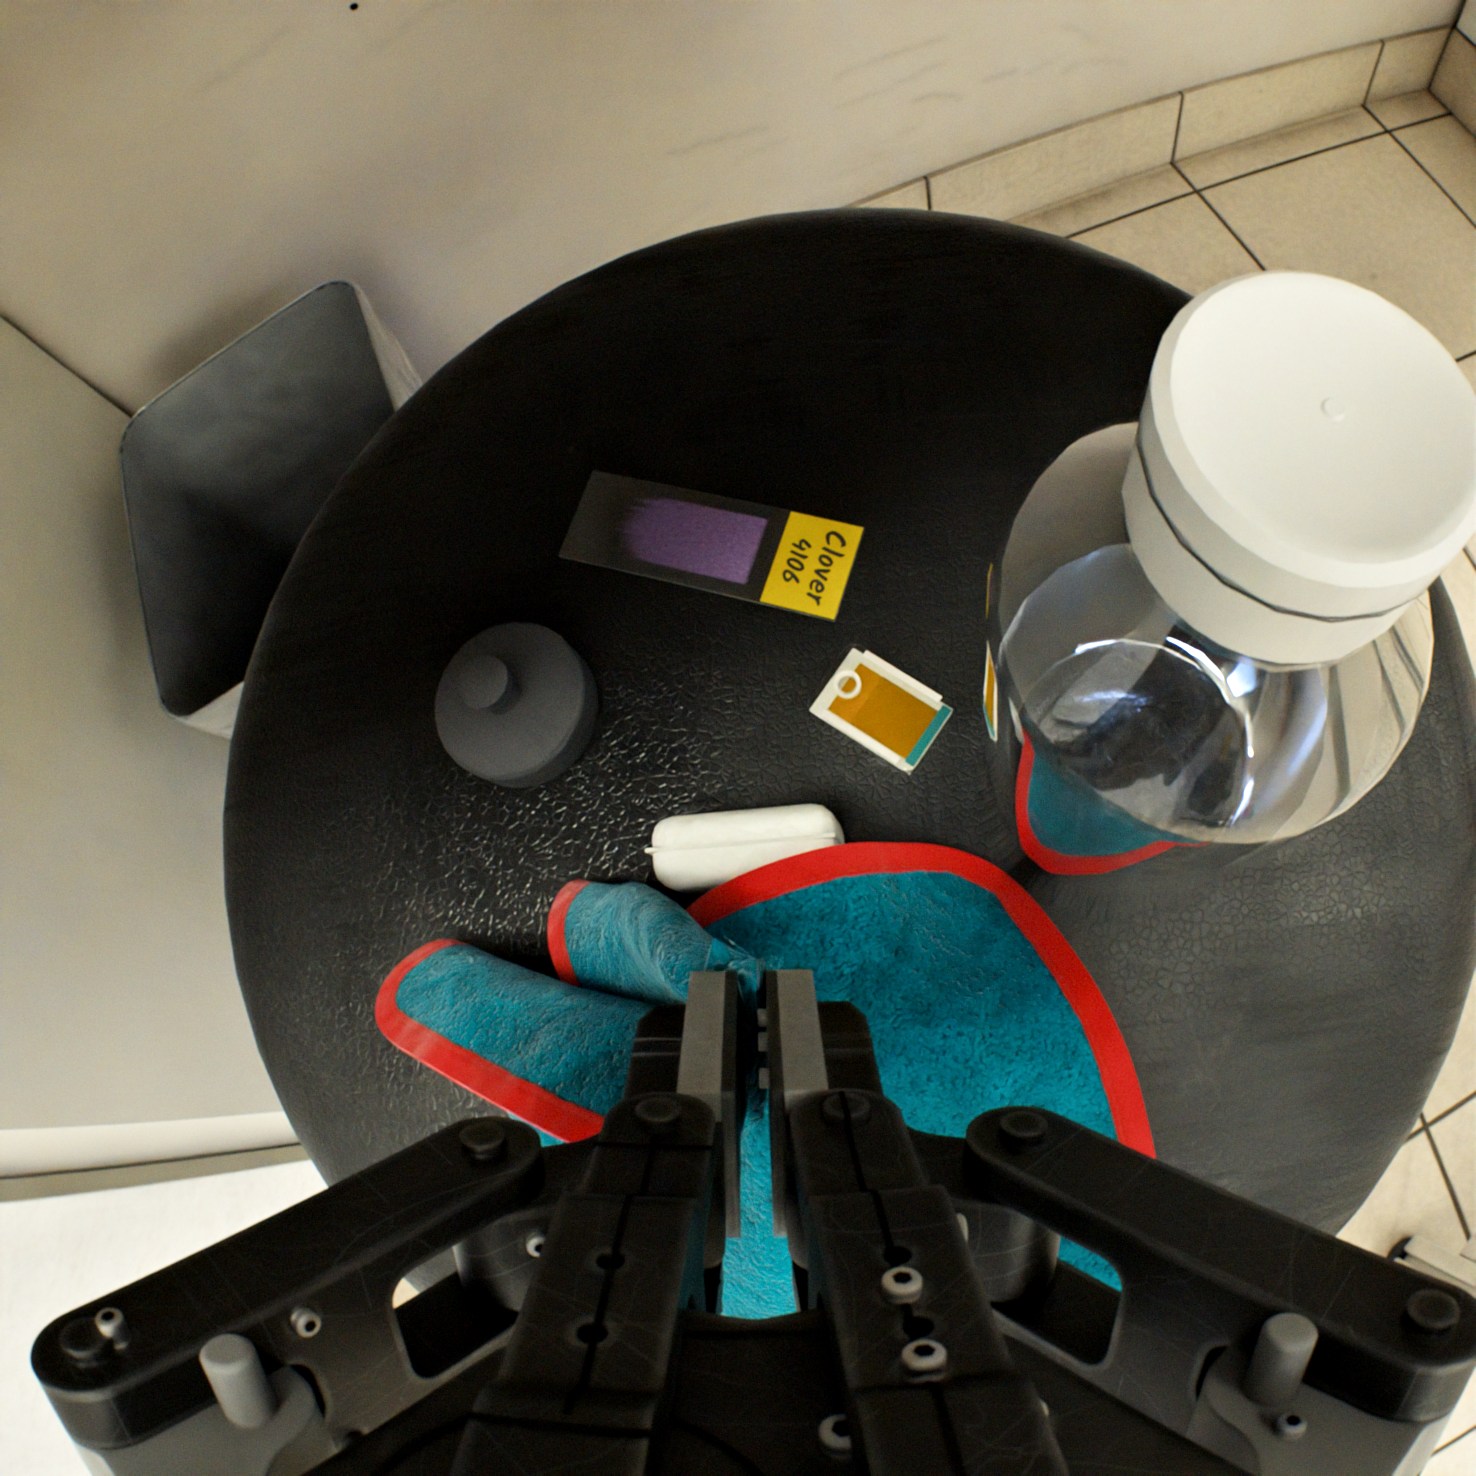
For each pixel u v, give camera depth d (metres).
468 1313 0.101
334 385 0.728
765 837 0.223
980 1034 0.204
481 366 0.305
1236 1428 0.068
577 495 0.281
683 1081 0.119
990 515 0.260
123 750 0.585
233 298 0.705
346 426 0.770
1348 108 0.979
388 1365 0.086
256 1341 0.073
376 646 0.281
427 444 0.300
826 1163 0.101
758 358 0.283
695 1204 0.089
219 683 0.654
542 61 0.638
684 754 0.259
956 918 0.226
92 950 0.480
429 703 0.273
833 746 0.253
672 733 0.261
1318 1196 0.211
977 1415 0.059
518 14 0.592
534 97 0.666
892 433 0.270
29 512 0.563
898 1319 0.072
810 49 0.718
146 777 0.599
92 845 0.517
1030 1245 0.101
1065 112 0.880
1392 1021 0.216
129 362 0.703
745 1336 0.078
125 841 0.550
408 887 0.261
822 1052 0.126
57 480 0.607
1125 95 0.879
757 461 0.275
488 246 0.786
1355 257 0.928
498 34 0.601
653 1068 0.130
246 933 0.274
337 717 0.279
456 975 0.221
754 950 0.215
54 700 0.531
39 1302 0.365
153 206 0.591
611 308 0.301
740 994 0.146
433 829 0.264
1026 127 0.886
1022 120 0.875
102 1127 0.425
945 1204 0.086
